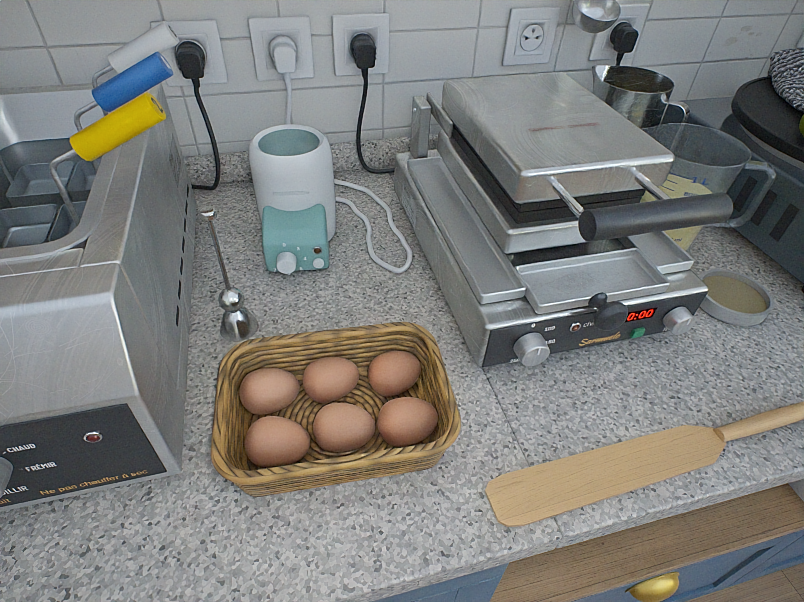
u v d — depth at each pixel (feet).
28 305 1.066
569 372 1.794
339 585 1.270
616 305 1.544
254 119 2.556
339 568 1.299
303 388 1.683
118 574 1.272
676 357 1.862
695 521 2.834
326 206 2.142
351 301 2.024
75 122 1.483
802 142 2.104
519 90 1.960
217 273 2.122
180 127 2.489
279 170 1.946
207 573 1.280
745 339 1.940
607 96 2.370
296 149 2.210
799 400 1.737
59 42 2.128
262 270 2.145
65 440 1.195
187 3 2.151
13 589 1.240
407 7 2.385
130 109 1.205
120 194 1.381
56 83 2.226
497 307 1.640
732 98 2.679
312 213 2.067
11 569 1.272
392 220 2.412
